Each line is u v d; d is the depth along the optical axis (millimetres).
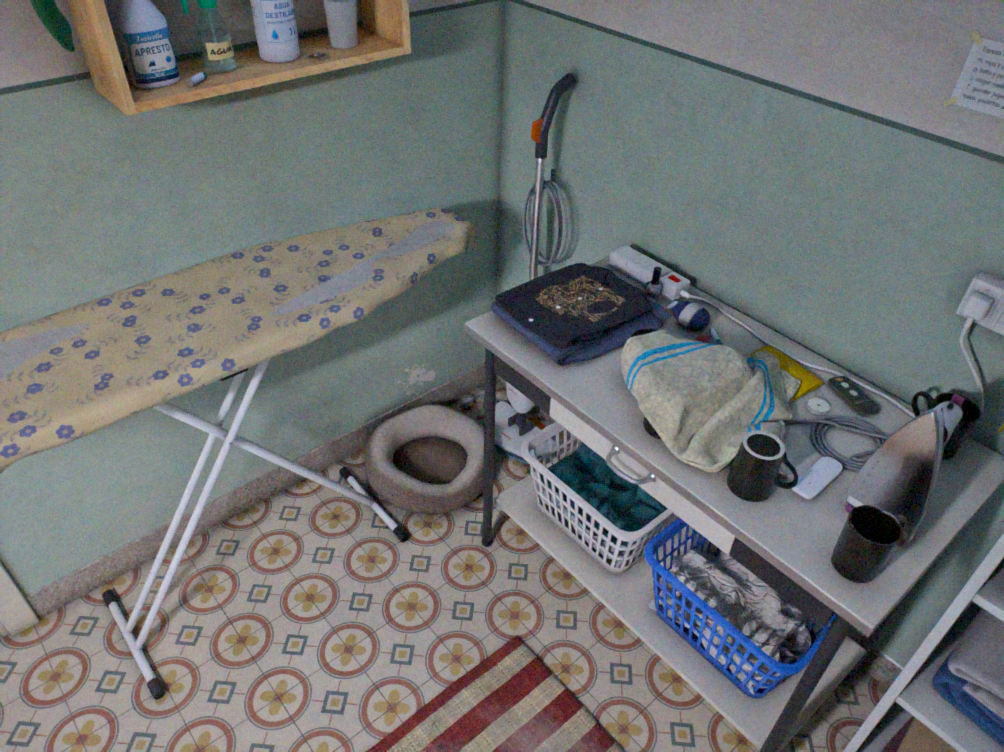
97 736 1750
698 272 1821
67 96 1409
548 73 1937
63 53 1369
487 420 1869
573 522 1943
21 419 1289
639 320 1680
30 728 1760
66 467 1806
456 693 1844
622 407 1490
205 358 1436
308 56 1545
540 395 1640
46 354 1436
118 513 1976
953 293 1374
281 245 1765
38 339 1471
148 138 1543
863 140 1387
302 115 1741
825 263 1549
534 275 2144
